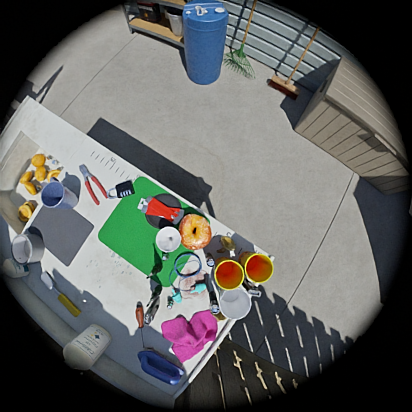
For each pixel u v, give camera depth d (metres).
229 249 0.580
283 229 1.548
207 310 0.592
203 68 1.549
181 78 1.785
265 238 1.536
